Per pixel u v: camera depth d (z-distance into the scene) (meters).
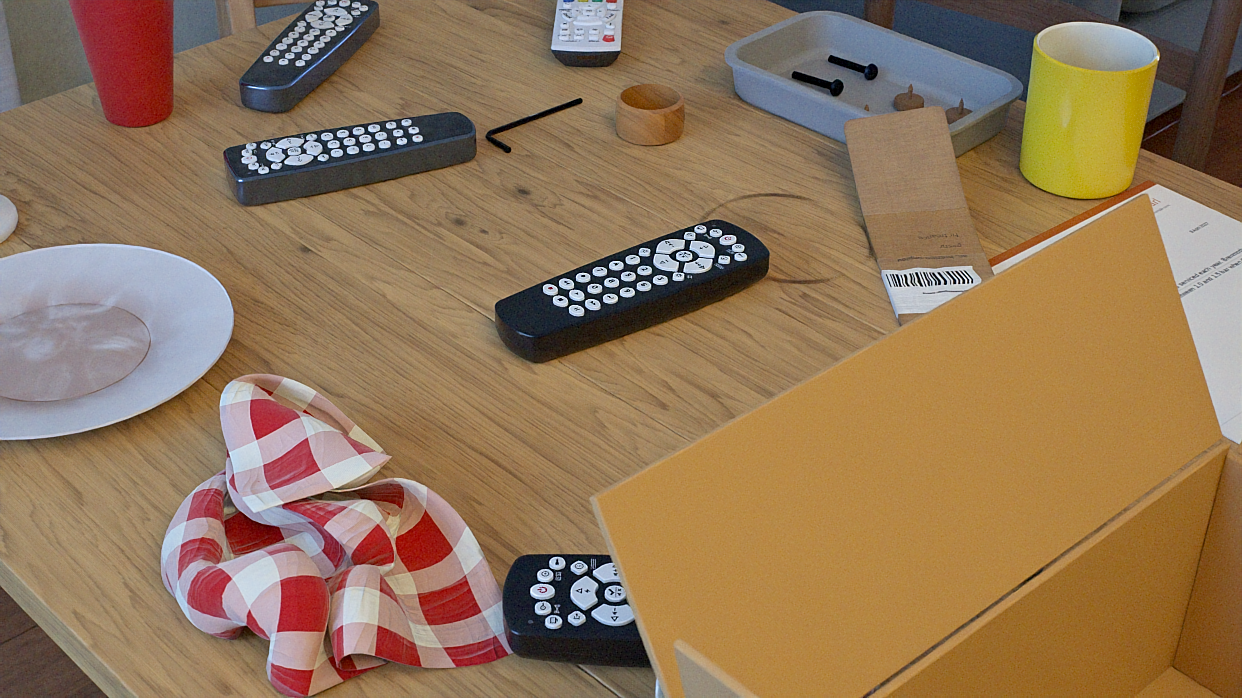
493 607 0.838
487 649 0.816
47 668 1.855
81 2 1.193
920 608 0.626
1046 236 1.136
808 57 1.353
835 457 0.608
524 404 0.980
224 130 1.255
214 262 1.104
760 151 1.232
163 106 1.258
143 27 1.208
